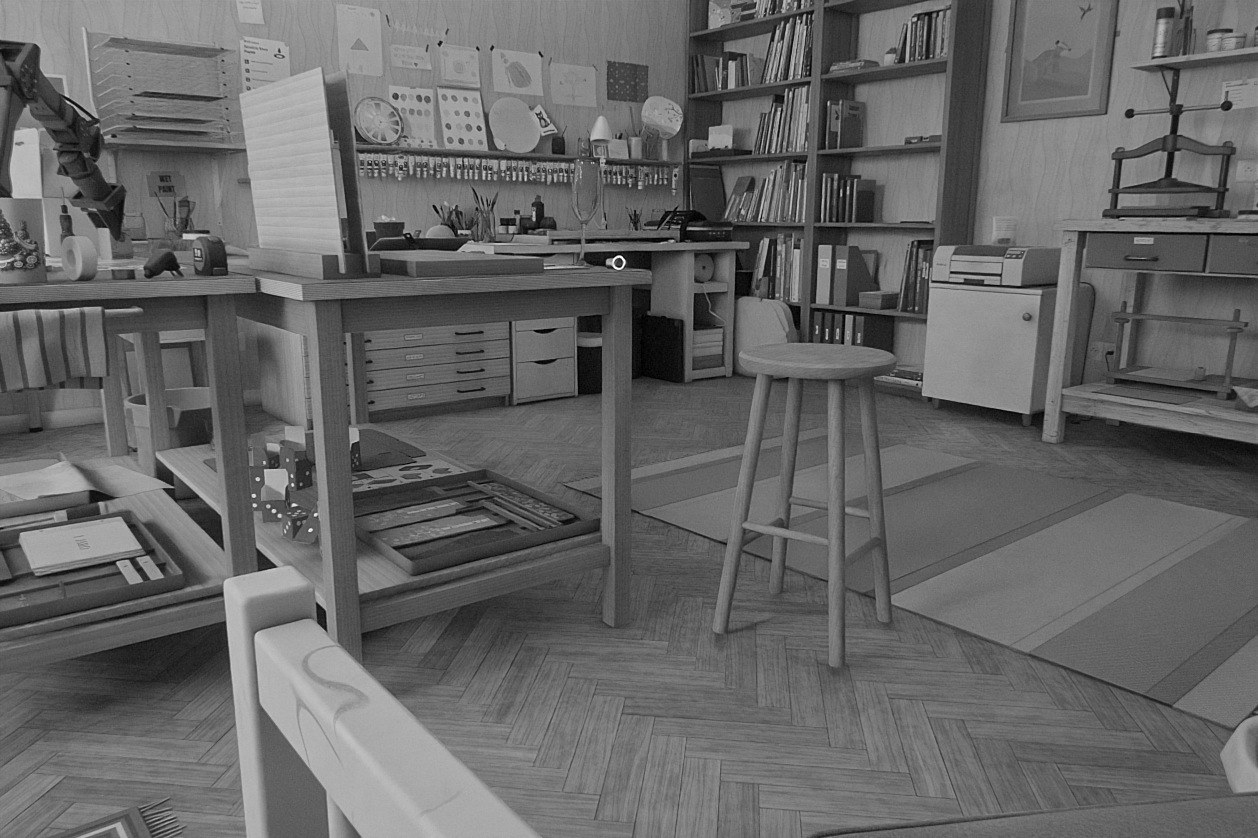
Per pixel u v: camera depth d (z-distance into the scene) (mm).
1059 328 3599
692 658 1866
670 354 4975
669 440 3690
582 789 1436
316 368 1515
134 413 2832
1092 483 3121
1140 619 2044
